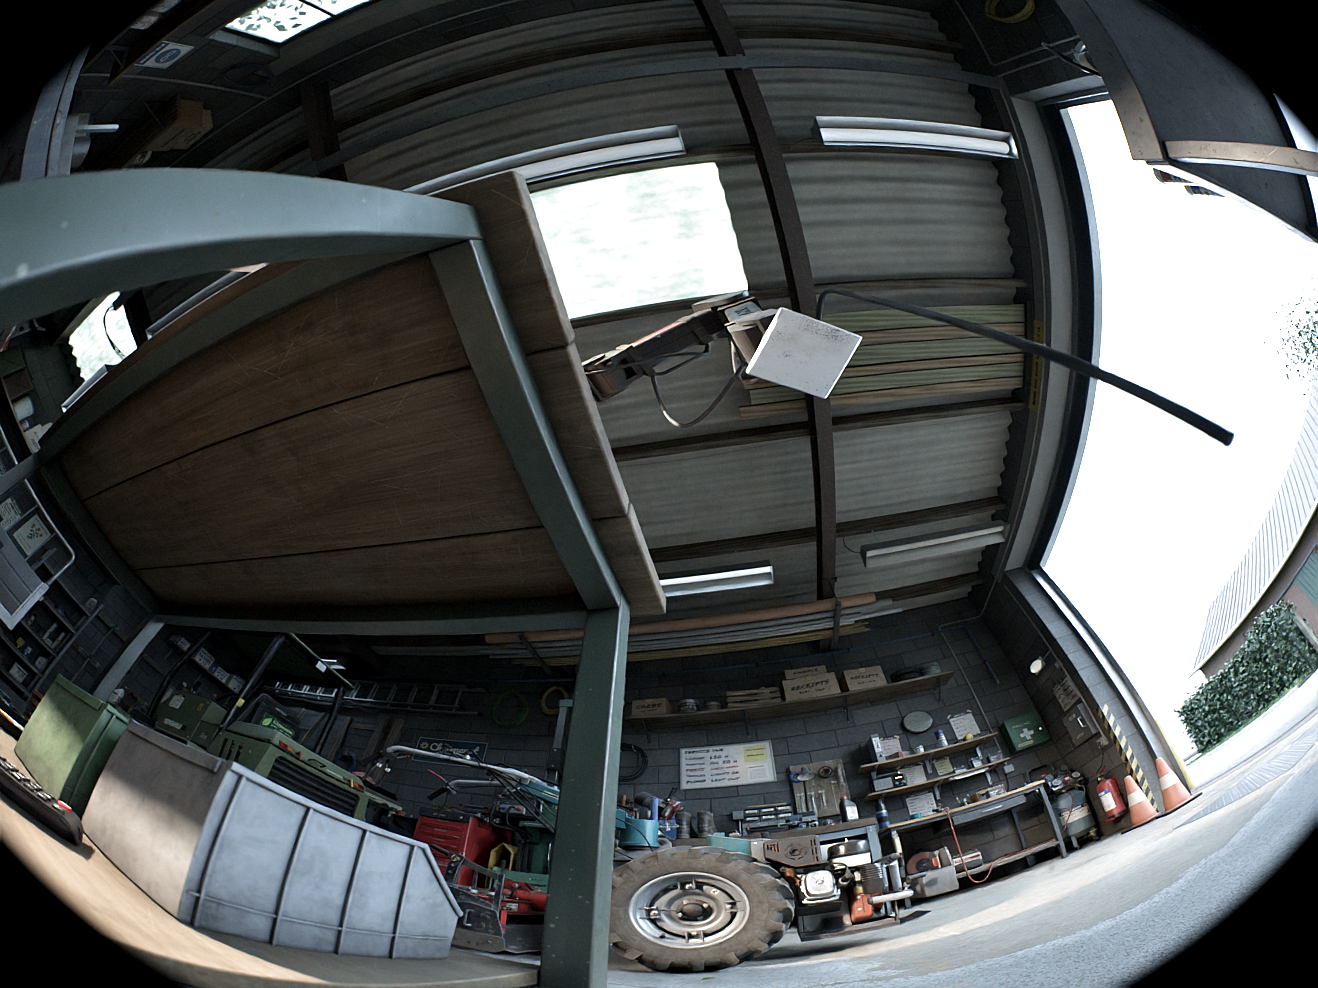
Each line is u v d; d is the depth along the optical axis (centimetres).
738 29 147.1
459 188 32.1
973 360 277.2
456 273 33.6
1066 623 287.5
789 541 371.2
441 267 33.2
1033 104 136.3
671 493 367.9
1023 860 164.4
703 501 372.0
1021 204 202.0
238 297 32.9
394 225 21.1
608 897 24.2
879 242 250.3
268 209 11.7
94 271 5.7
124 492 52.5
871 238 250.5
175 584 66.4
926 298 271.2
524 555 56.4
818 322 43.0
